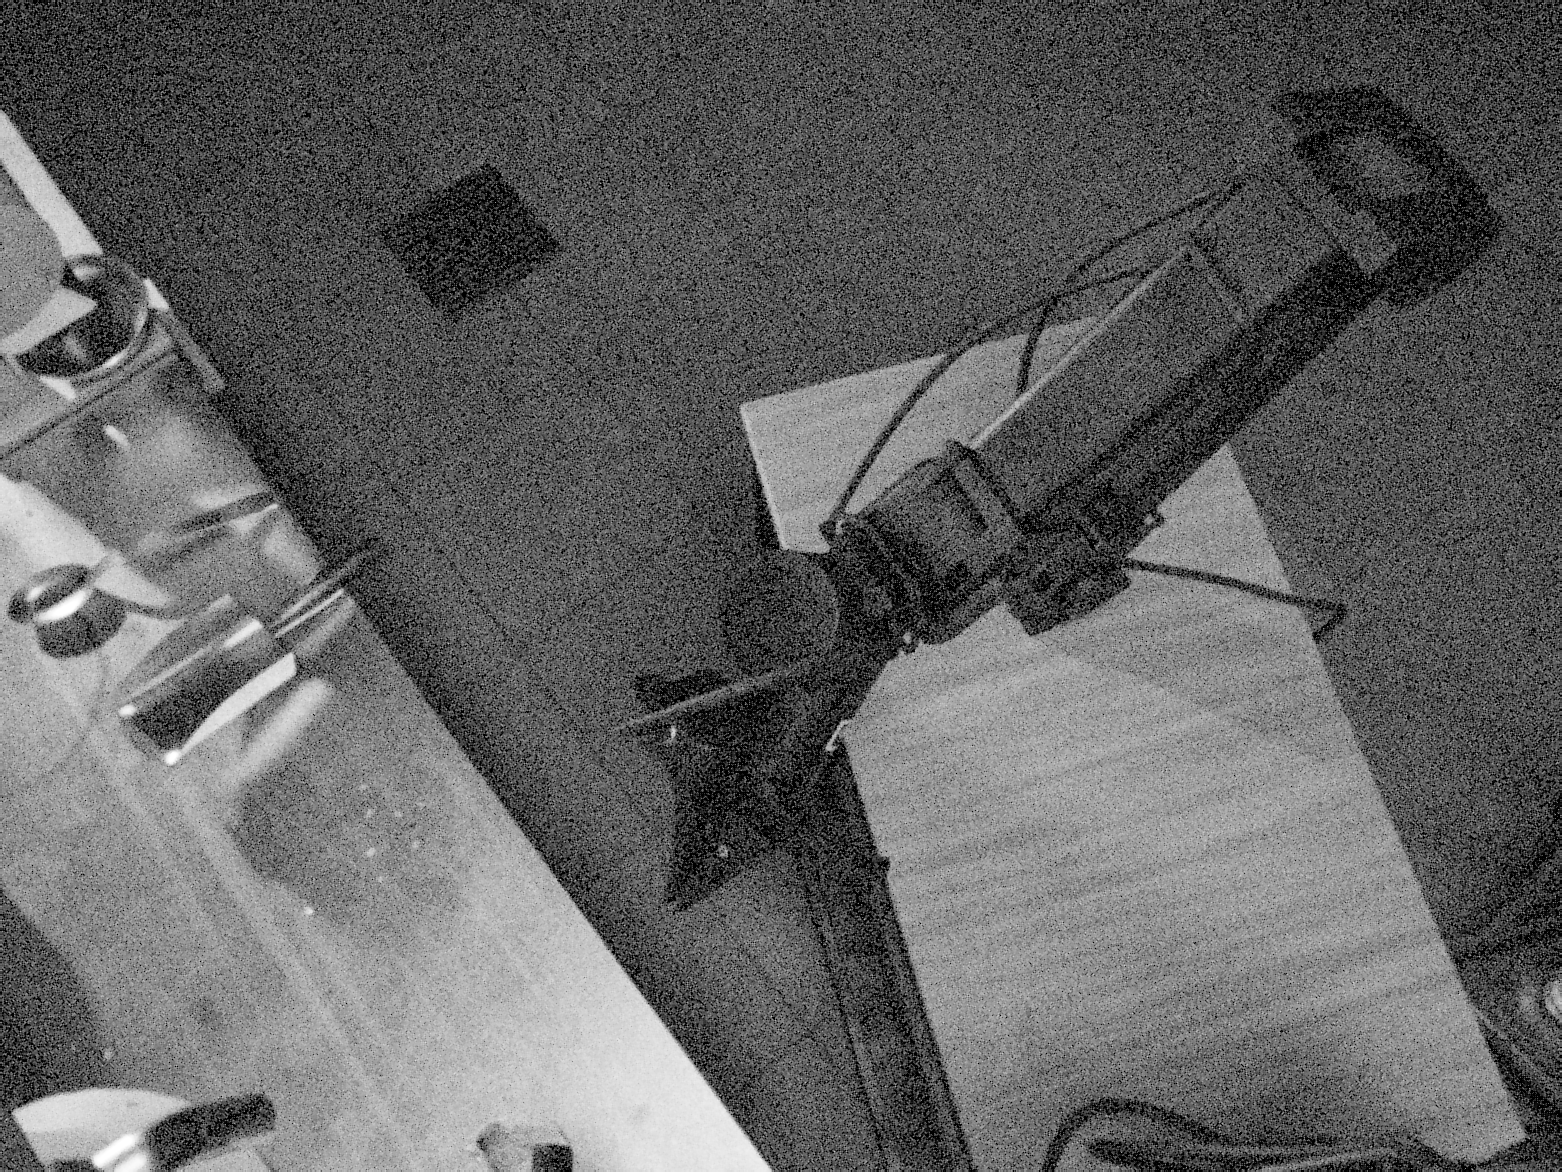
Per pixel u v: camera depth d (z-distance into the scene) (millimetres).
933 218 2120
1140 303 637
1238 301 613
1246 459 1977
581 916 894
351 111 2197
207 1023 872
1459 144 2165
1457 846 1785
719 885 782
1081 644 919
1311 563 1922
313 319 2065
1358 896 861
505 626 1896
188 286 2086
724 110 2193
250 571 978
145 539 967
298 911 896
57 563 981
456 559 1930
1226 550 942
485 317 2064
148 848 911
